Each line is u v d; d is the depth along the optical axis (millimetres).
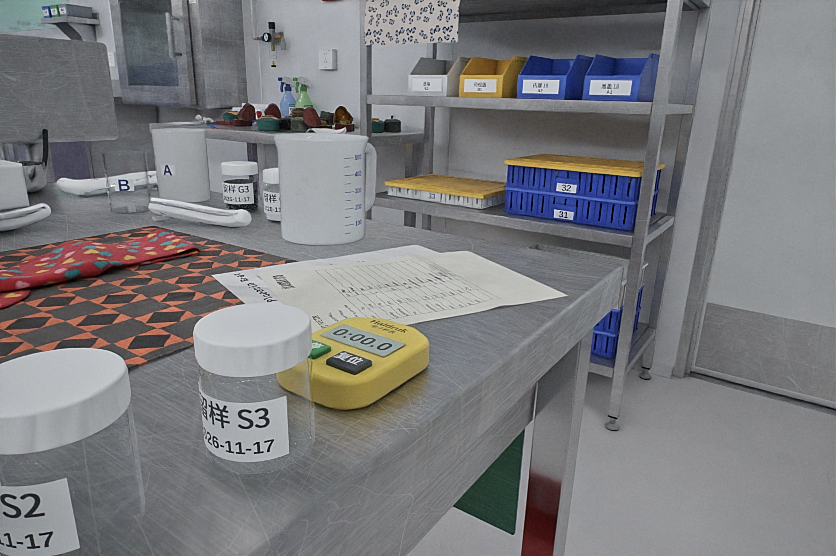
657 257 1995
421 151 2450
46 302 399
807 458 1594
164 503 210
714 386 1987
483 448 481
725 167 1852
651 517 1350
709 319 2003
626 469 1524
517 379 358
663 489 1449
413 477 268
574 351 528
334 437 254
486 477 705
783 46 1704
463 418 302
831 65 1651
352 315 391
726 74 1749
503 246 590
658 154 1462
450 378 310
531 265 526
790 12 1676
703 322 2017
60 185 784
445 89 1799
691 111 1732
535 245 2059
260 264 501
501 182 2089
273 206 662
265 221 674
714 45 1749
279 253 542
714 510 1379
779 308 1873
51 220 648
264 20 2792
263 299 415
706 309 2001
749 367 1966
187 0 2697
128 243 538
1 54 833
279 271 479
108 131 980
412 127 2447
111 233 593
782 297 1861
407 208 1945
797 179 1762
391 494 254
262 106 2785
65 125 922
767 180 1808
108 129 979
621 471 1515
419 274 485
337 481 225
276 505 211
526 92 1649
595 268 522
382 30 1812
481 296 431
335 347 304
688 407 1844
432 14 1698
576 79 1633
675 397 1905
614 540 1276
